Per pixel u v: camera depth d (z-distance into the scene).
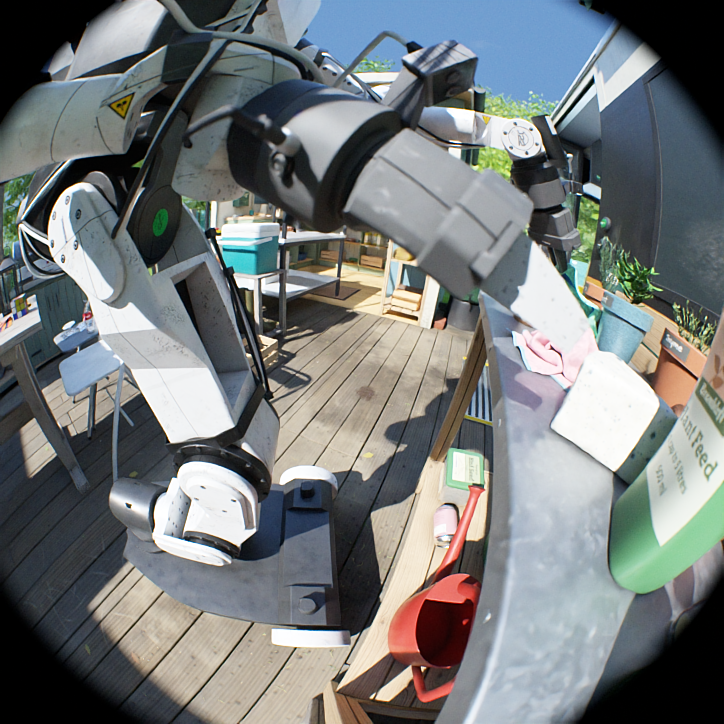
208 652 0.308
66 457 0.594
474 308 2.539
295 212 0.128
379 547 0.758
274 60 0.084
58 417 0.842
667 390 0.171
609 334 0.321
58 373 1.143
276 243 1.703
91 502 0.580
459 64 0.072
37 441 0.630
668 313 0.287
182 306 0.211
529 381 0.242
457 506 0.697
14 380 0.783
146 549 0.432
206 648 0.319
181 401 0.253
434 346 2.202
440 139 0.328
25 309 0.376
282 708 0.190
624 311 0.278
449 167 0.084
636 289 0.254
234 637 0.389
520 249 0.094
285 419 1.276
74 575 0.272
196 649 0.301
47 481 0.508
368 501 0.929
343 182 0.109
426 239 0.098
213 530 0.418
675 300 0.256
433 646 0.317
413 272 3.028
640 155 0.256
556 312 0.098
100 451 0.810
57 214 0.100
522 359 0.288
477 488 0.503
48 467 0.567
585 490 0.119
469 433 1.309
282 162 0.097
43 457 0.587
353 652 0.411
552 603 0.059
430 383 1.701
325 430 1.247
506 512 0.119
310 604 0.400
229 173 0.144
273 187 0.116
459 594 0.317
